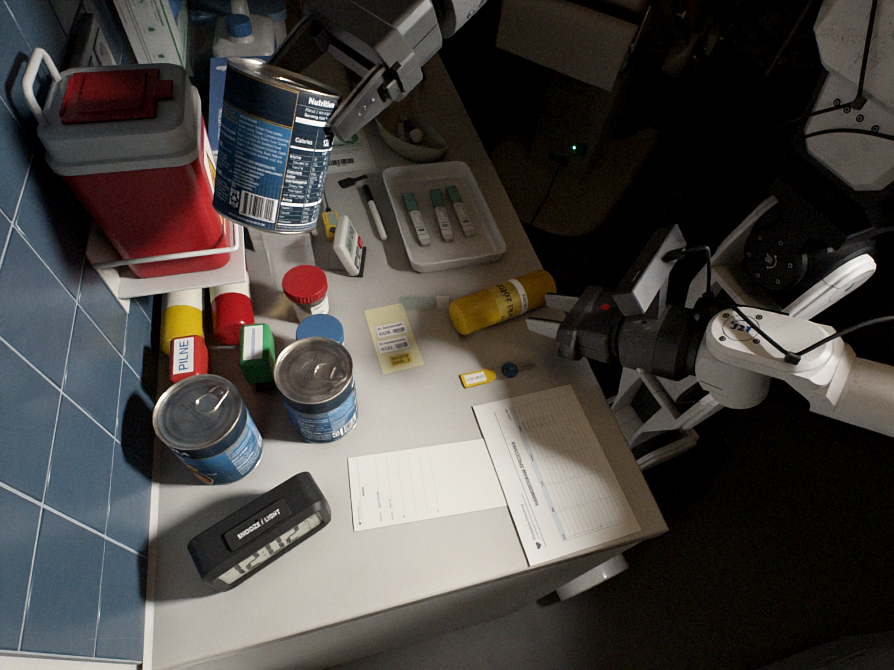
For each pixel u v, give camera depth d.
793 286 0.763
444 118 1.054
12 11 0.444
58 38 0.527
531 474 0.629
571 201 2.176
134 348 0.596
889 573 1.476
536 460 0.640
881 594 1.439
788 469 1.639
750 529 1.515
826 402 0.478
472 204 0.906
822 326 0.489
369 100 0.388
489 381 0.699
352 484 0.604
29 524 0.354
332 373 0.561
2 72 0.414
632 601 1.374
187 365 0.585
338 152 0.947
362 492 0.599
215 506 0.577
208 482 0.584
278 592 0.533
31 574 0.349
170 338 0.638
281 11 0.938
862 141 0.553
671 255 0.534
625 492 0.629
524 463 0.637
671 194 2.324
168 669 0.497
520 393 0.696
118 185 0.470
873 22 0.491
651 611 1.363
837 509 1.575
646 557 1.443
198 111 0.504
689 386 0.987
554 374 0.719
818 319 2.029
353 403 0.605
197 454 0.510
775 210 0.757
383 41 0.371
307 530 0.553
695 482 1.403
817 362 0.467
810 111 0.605
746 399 0.565
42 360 0.405
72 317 0.463
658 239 0.554
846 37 0.522
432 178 0.936
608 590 1.384
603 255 2.126
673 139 2.672
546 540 0.585
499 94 2.770
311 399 0.542
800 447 1.689
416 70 0.393
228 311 0.666
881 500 1.606
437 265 0.790
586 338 0.624
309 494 0.519
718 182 2.492
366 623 0.605
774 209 0.769
